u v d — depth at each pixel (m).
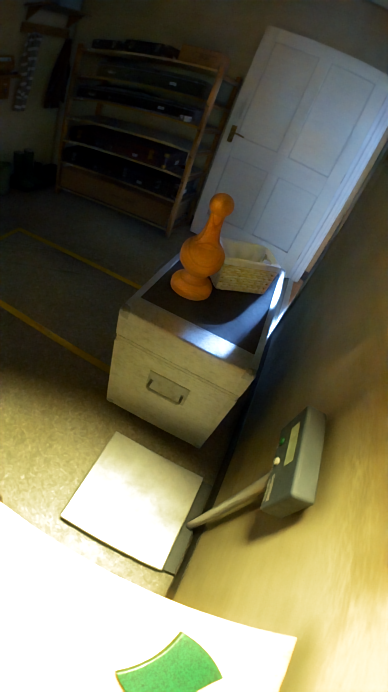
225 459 1.295
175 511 1.033
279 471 0.510
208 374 0.912
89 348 1.500
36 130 2.404
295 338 1.242
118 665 0.179
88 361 1.444
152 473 1.112
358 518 0.327
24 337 1.408
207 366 0.892
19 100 1.906
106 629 0.206
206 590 0.612
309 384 0.806
